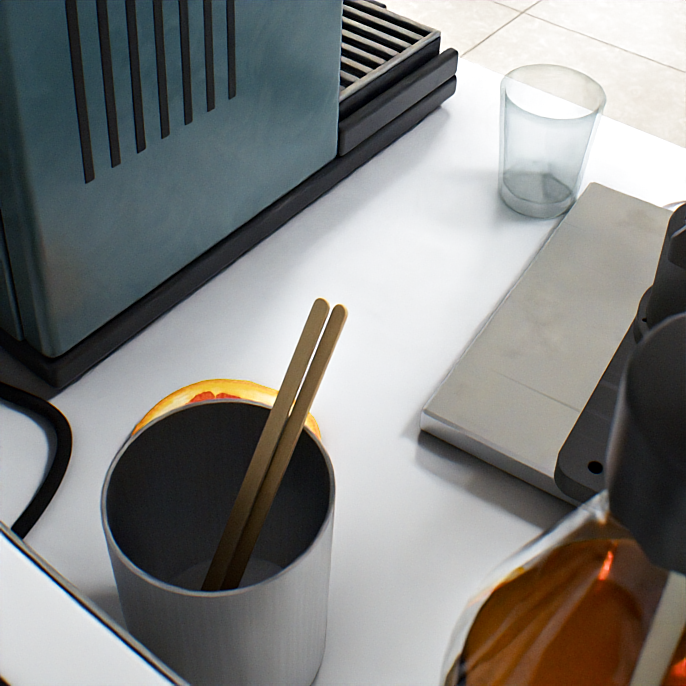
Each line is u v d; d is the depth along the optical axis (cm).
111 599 33.3
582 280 48.0
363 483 38.6
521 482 39.2
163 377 42.3
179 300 45.3
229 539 30.4
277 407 30.7
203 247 45.5
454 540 36.6
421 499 38.1
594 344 44.4
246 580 34.1
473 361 43.0
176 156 41.8
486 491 38.7
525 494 38.7
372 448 40.1
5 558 20.2
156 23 38.2
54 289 38.0
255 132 46.1
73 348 40.5
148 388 41.7
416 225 52.7
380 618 33.7
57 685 18.0
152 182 41.0
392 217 53.1
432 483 38.8
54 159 35.9
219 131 43.8
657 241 51.0
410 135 59.9
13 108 33.7
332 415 41.4
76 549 34.8
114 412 40.4
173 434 31.0
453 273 49.7
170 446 31.1
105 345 41.7
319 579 28.4
